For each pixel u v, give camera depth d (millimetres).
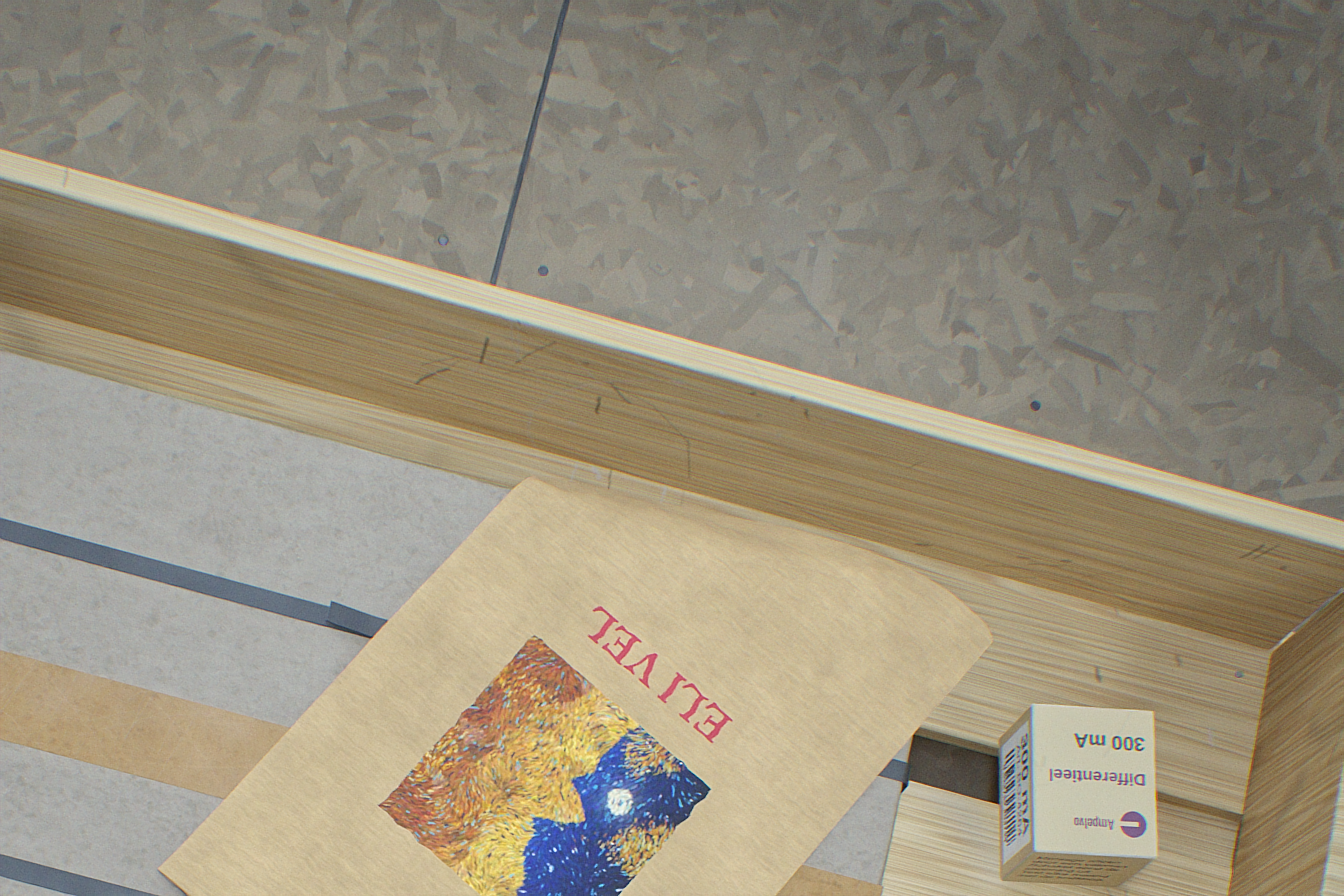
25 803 1661
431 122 2342
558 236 2332
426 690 1701
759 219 2356
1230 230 2404
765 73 2387
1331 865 1922
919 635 1746
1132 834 2030
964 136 2395
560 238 2332
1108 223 2392
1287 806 2032
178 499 1713
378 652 1700
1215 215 2405
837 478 2058
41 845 1656
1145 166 2408
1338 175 2427
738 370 1954
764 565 1744
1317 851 1946
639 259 2336
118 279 2028
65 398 1719
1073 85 2418
